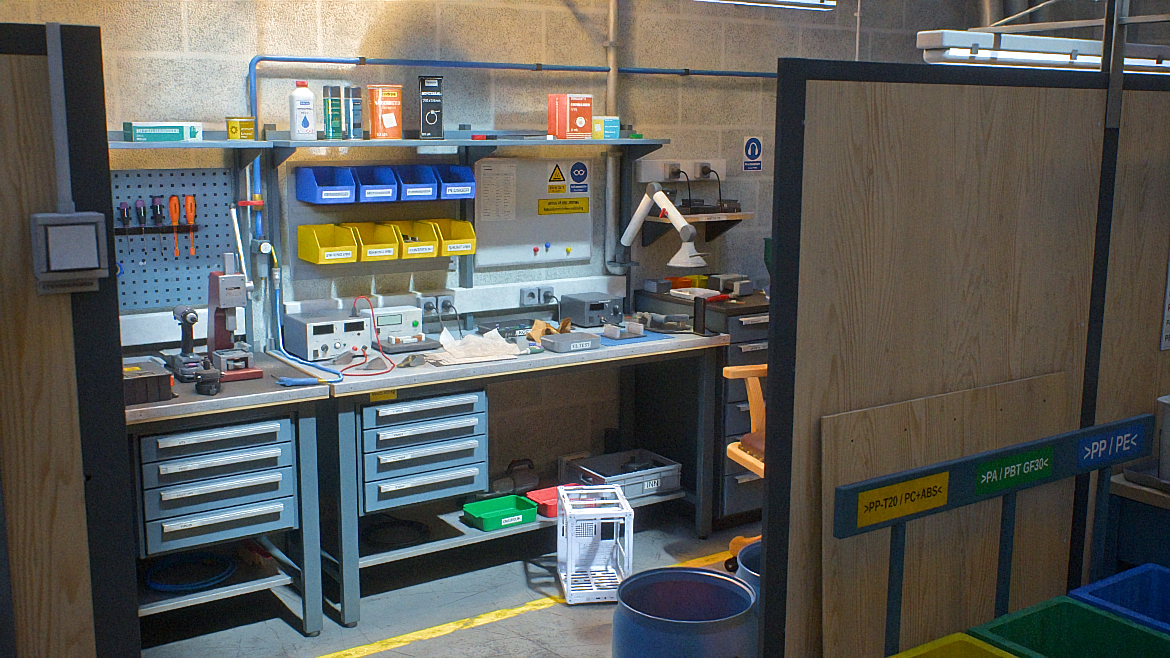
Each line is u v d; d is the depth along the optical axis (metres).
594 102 5.164
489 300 4.928
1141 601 2.745
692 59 5.430
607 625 4.158
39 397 1.532
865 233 2.355
